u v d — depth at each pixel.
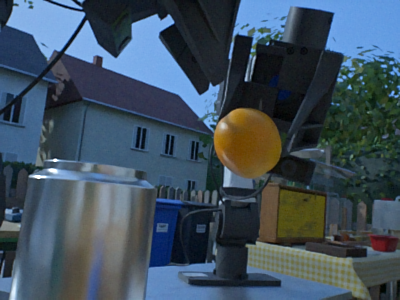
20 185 3.616
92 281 0.140
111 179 0.148
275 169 0.449
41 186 0.146
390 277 1.801
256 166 0.342
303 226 1.965
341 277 1.512
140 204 0.154
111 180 0.148
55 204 0.142
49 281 0.138
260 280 0.714
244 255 0.713
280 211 1.813
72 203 0.141
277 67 0.434
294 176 0.441
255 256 1.821
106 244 0.143
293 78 0.411
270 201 1.822
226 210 0.698
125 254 0.148
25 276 0.142
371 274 1.623
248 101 0.439
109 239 0.144
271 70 0.438
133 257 0.151
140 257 0.155
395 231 2.774
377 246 2.068
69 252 0.139
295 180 0.440
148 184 0.165
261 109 0.434
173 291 0.604
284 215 1.837
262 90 0.429
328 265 1.556
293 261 1.672
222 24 0.316
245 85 0.436
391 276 1.811
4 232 1.232
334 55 0.376
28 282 0.141
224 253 0.711
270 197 1.826
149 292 0.583
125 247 0.148
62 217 0.141
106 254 0.143
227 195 0.692
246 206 0.738
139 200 0.154
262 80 0.432
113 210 0.145
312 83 0.381
